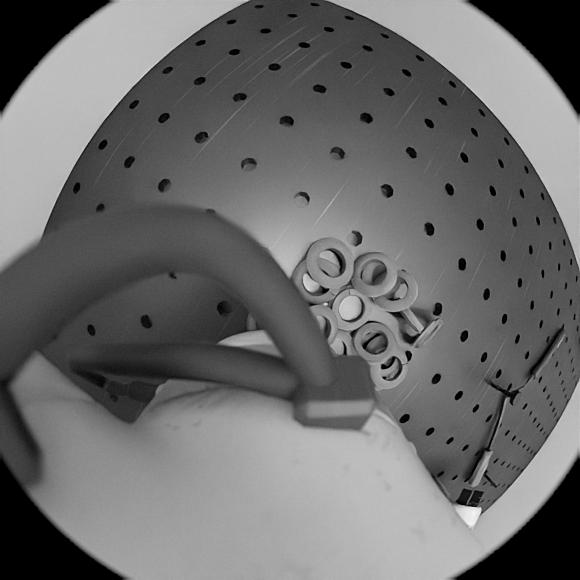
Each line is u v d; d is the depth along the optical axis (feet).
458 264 0.664
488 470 0.760
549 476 0.553
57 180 0.490
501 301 0.647
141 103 0.526
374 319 0.623
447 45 0.436
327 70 0.548
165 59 0.508
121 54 0.354
